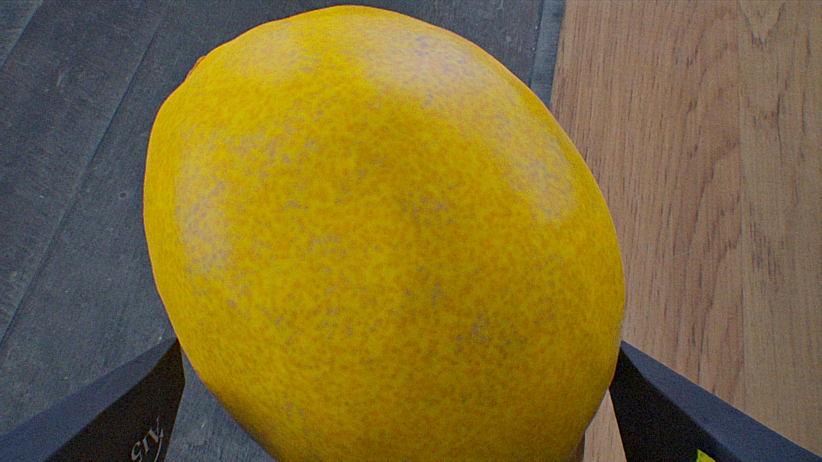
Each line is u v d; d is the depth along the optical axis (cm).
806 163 41.6
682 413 9.8
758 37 46.1
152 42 43.9
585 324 9.7
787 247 38.9
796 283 37.9
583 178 10.6
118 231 37.8
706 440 9.2
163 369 11.4
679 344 36.1
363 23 10.6
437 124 9.3
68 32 44.0
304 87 9.4
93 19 44.6
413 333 8.8
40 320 35.3
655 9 46.9
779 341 36.4
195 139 9.8
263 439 10.4
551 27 45.7
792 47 45.8
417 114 9.3
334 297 8.8
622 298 10.7
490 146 9.5
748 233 39.3
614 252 10.6
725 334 36.4
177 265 9.9
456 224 8.9
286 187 9.0
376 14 11.0
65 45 43.5
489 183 9.2
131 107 41.5
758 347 36.2
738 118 42.9
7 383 33.8
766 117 43.1
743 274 38.1
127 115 41.3
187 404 33.7
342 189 8.9
